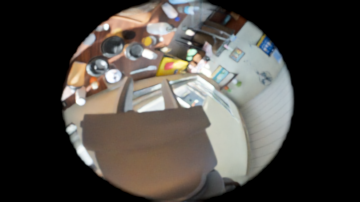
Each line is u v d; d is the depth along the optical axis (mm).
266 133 401
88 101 179
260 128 601
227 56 1227
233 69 1333
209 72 1773
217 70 1597
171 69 784
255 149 400
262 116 705
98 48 78
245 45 711
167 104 75
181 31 796
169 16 119
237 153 329
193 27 603
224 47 1056
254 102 1172
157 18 117
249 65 981
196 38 1055
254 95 1244
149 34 201
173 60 651
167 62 605
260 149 308
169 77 842
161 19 133
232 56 1136
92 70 91
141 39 203
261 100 931
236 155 308
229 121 665
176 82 852
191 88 1004
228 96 1800
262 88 982
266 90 834
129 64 289
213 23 567
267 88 807
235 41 813
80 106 124
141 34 174
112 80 187
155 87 548
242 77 1283
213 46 1008
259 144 399
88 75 115
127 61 262
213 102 808
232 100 1775
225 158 269
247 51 789
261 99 942
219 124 525
